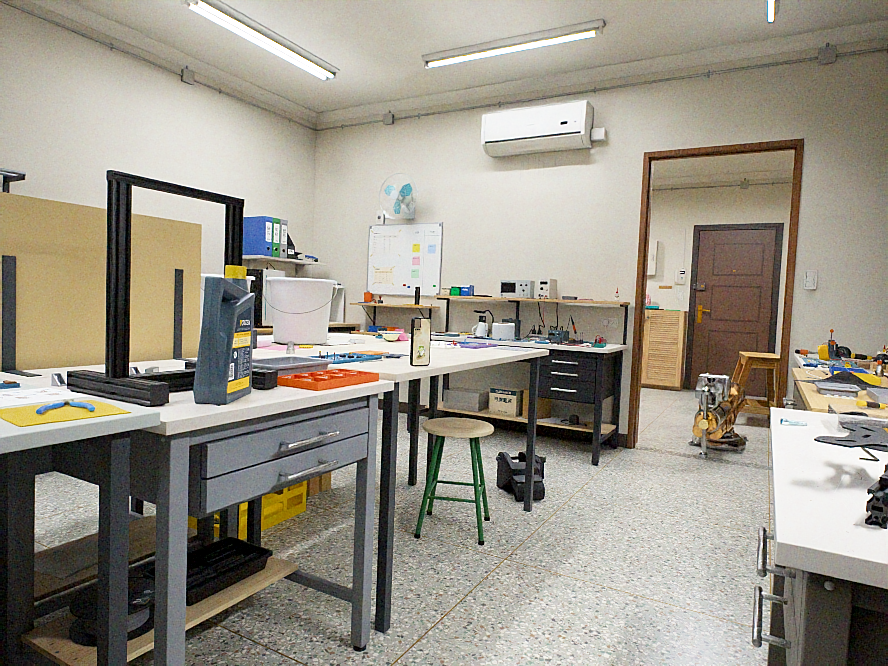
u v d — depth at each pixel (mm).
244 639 1641
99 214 1669
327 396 1363
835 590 583
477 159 4621
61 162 3520
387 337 2821
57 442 843
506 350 2601
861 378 2031
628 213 4055
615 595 1982
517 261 4472
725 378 3943
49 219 1555
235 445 1169
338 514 2617
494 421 4600
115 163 3808
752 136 3669
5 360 1482
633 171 4032
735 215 7035
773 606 1373
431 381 2995
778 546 580
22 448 804
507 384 4537
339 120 5300
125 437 968
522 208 4442
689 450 4106
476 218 4637
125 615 987
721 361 7147
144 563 1747
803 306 3554
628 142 4044
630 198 4046
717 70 3758
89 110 3644
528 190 4415
